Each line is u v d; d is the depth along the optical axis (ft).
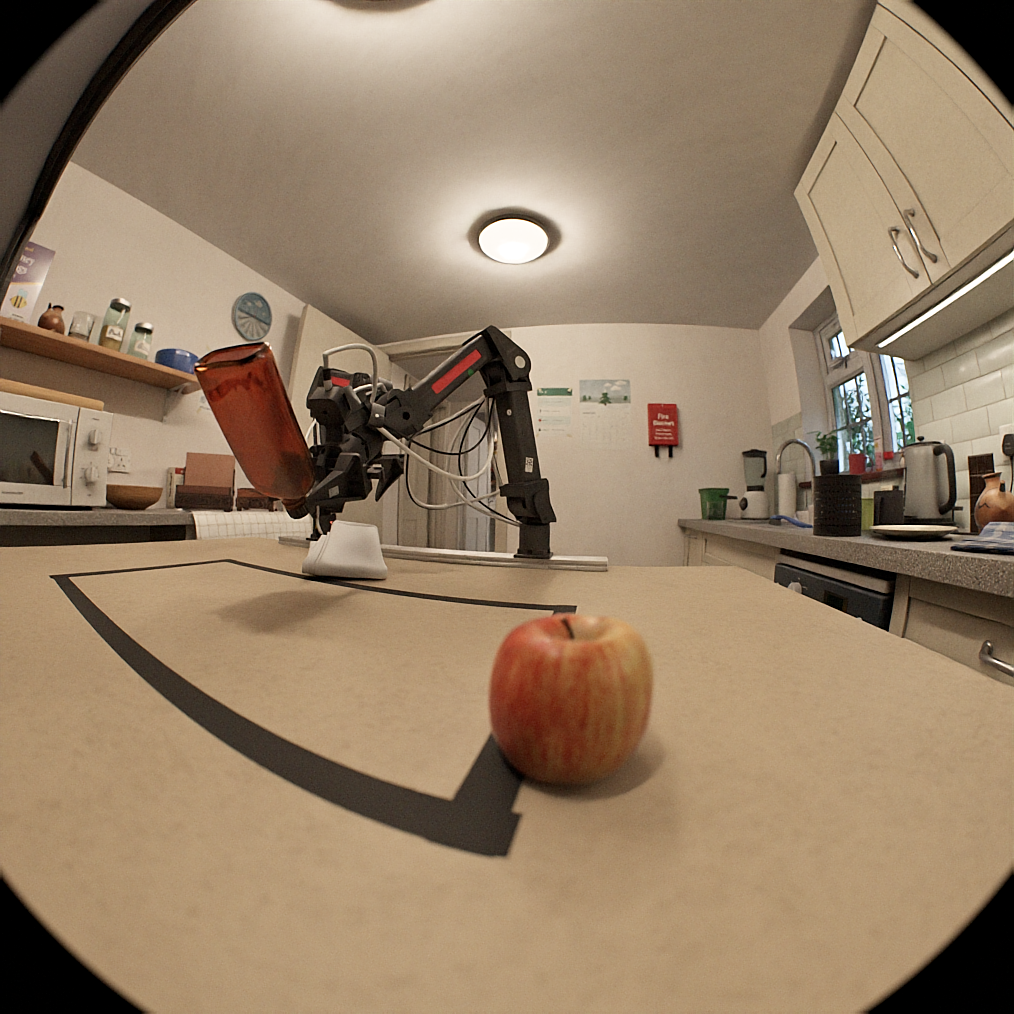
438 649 0.946
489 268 5.241
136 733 0.312
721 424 6.336
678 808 0.332
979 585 0.568
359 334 7.486
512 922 0.187
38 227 1.025
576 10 1.153
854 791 0.240
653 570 2.227
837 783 0.271
